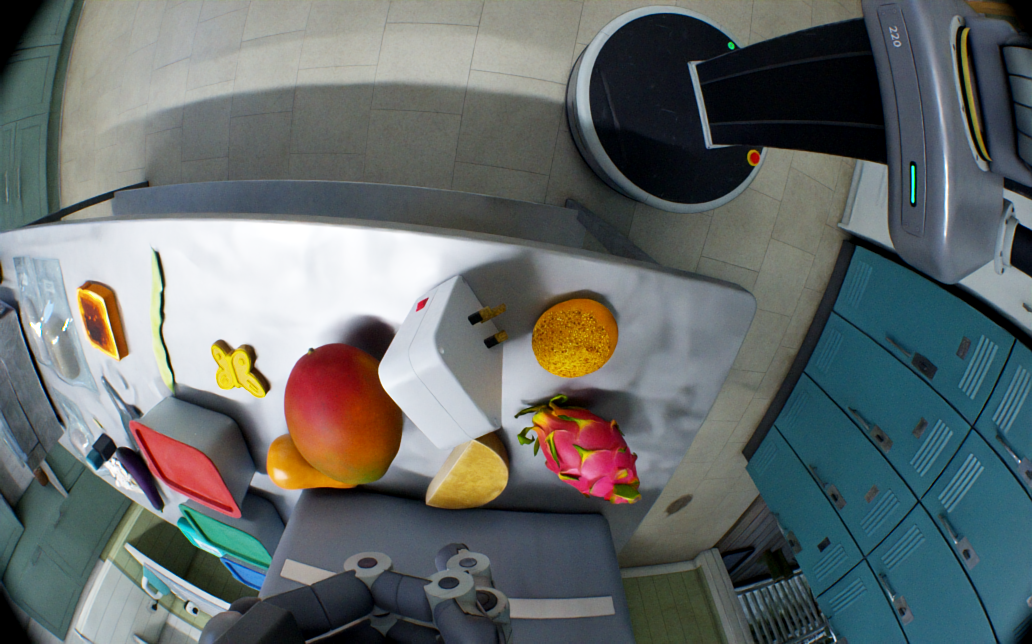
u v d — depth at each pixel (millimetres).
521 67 915
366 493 413
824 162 1034
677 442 400
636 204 1133
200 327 300
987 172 105
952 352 594
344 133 970
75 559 643
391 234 274
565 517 442
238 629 51
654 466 418
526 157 1052
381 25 808
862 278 1042
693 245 1203
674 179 850
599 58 702
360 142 990
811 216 1145
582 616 313
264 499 443
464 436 212
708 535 2206
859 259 1059
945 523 449
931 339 692
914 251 186
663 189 863
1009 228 114
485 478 369
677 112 765
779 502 1321
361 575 121
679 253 1217
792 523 1197
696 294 311
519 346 328
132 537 940
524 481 416
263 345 315
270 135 933
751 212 1144
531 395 354
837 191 1087
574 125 869
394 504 410
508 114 985
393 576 124
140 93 693
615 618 314
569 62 910
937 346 663
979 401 454
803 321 1377
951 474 505
